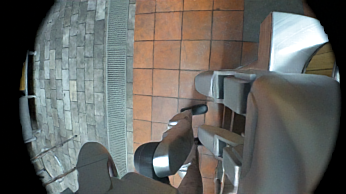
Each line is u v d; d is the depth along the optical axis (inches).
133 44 41.27
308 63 5.18
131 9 39.85
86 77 46.62
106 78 44.80
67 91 49.55
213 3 34.99
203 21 36.16
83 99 48.28
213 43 36.43
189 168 25.48
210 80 4.52
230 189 22.57
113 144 48.14
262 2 32.21
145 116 43.70
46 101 53.40
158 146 14.19
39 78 52.96
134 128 45.18
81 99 48.50
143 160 13.60
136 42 40.90
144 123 44.13
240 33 34.68
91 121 48.76
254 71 3.41
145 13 39.20
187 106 40.35
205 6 35.47
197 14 36.19
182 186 20.46
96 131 48.94
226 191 22.77
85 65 46.04
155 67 40.73
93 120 48.50
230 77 3.66
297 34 5.29
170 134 16.68
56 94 51.38
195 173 23.60
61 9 45.68
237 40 35.15
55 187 62.20
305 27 5.15
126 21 40.63
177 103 40.91
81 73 46.94
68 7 44.76
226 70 4.19
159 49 39.72
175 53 38.92
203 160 41.64
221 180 35.52
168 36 38.68
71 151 53.79
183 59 38.70
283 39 5.46
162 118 42.55
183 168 26.14
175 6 37.06
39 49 50.95
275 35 5.51
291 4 30.53
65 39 46.75
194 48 37.65
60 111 51.96
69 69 47.97
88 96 47.53
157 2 37.92
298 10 30.34
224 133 4.99
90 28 43.72
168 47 39.10
